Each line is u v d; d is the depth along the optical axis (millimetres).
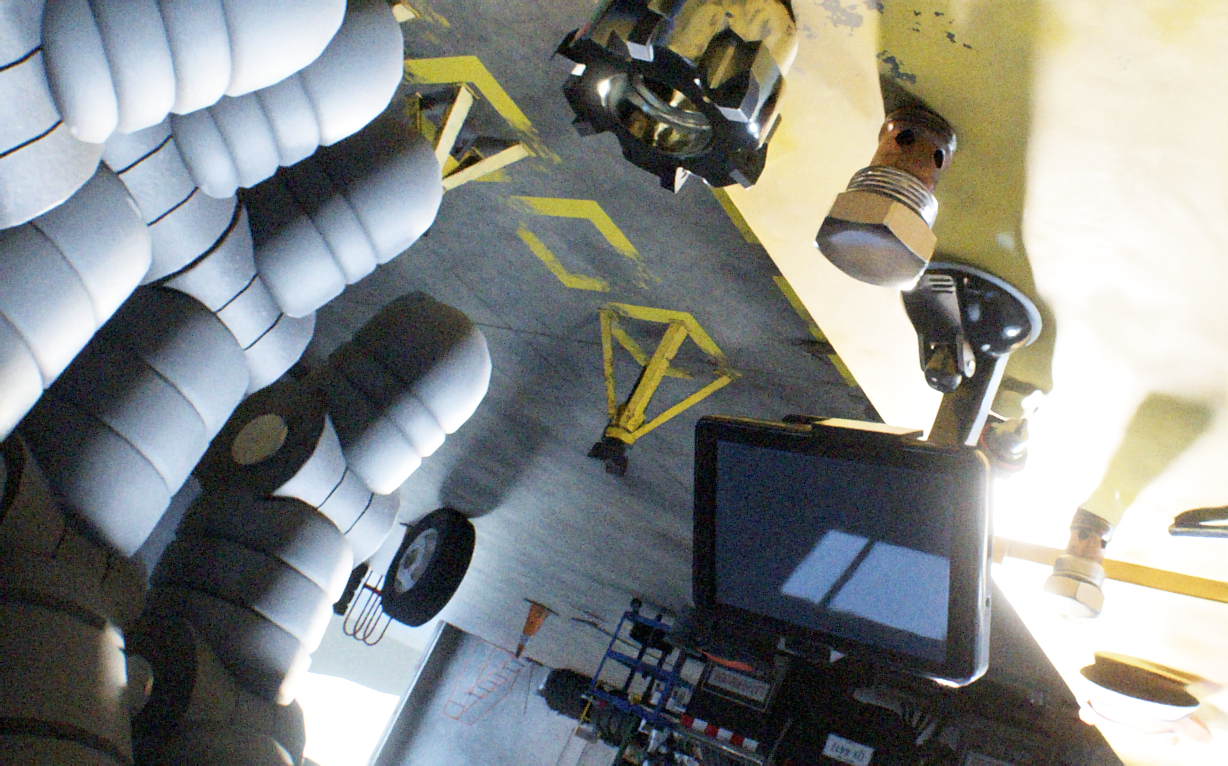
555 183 2631
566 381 4045
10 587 82
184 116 92
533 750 25506
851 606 376
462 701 27188
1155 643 821
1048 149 358
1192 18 286
